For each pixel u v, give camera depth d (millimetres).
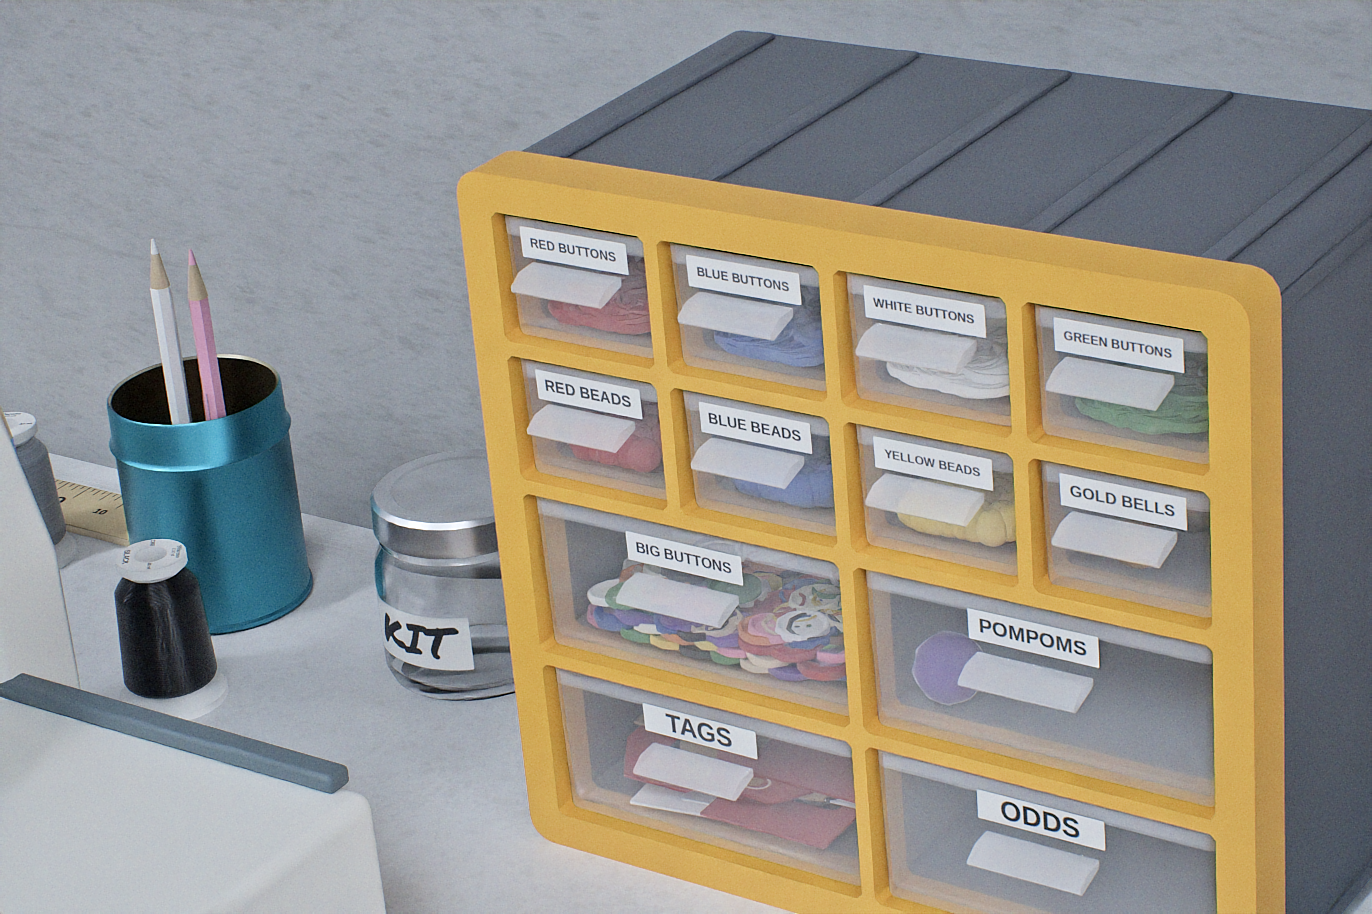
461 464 1287
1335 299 985
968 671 1033
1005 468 1003
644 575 1102
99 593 1380
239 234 1405
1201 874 1024
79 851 1044
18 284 1497
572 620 1130
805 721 1083
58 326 1494
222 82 1375
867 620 1060
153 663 1267
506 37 1280
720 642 1104
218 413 1326
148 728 1100
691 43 1232
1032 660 1105
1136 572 1015
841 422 1025
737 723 1105
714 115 1104
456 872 1161
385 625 1274
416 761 1233
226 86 1375
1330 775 1051
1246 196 1000
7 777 1090
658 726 1126
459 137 1314
